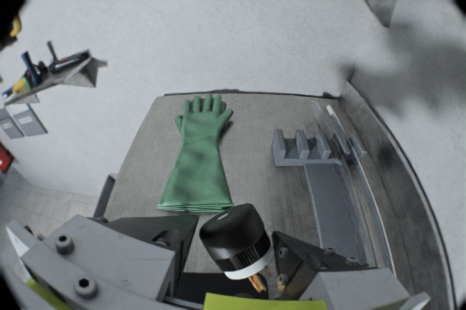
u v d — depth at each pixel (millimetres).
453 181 176
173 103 501
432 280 154
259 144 402
